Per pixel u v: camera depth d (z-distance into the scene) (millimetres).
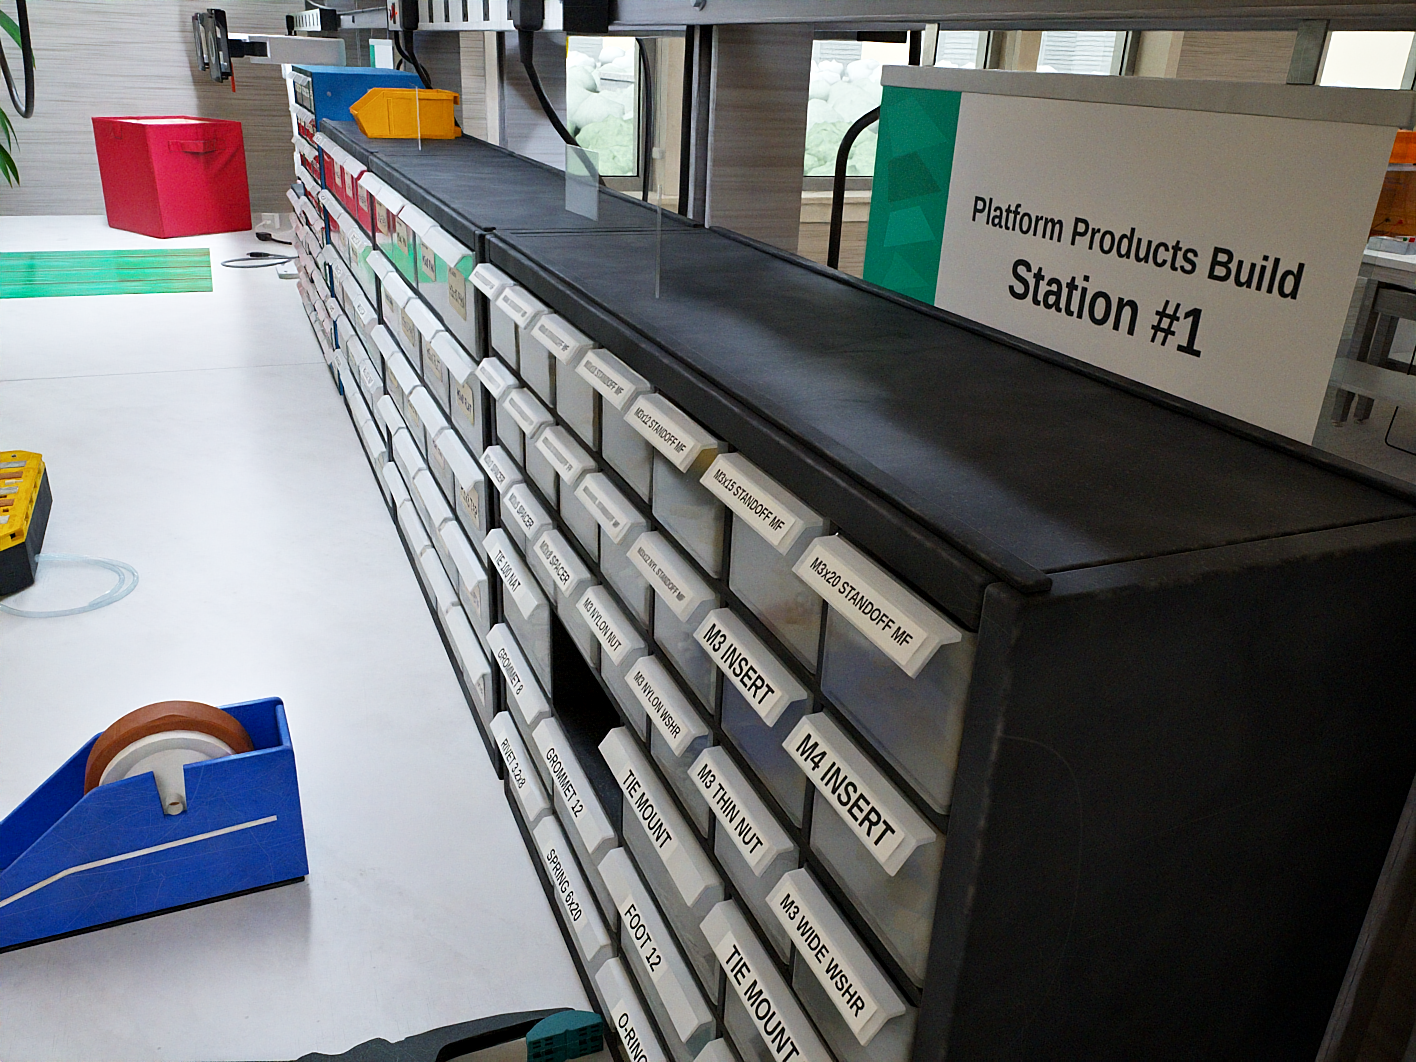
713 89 733
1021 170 463
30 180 3388
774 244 787
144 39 3364
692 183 783
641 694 449
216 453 1461
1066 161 438
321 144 1428
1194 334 389
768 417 345
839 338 453
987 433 344
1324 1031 360
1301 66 341
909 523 274
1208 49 4838
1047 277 455
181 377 1774
